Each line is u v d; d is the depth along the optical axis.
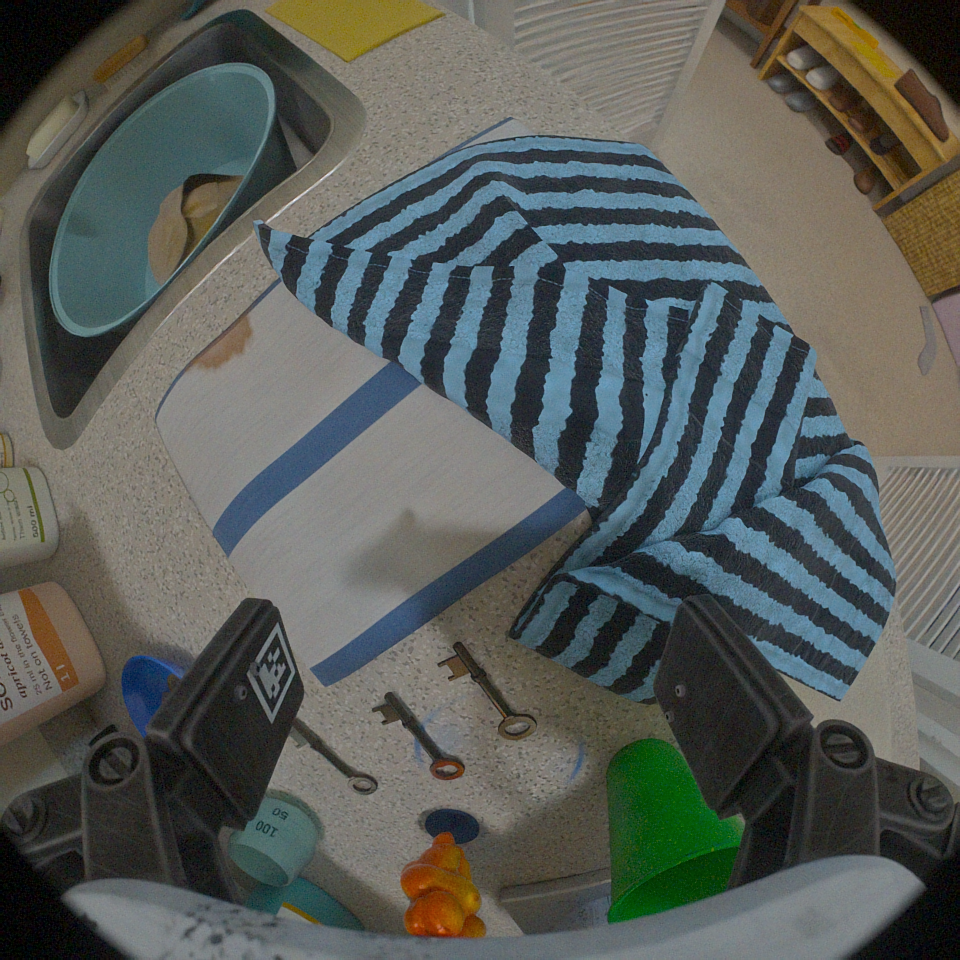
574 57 0.524
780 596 0.168
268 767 0.060
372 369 0.198
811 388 0.183
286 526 0.198
